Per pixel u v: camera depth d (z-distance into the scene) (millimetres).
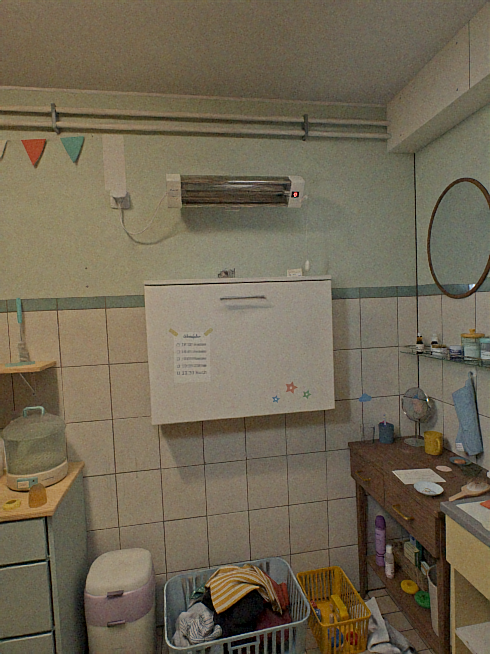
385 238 1876
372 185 1852
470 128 1520
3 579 1259
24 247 1610
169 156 1690
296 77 1594
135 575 1486
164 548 1767
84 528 1670
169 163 1692
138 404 1717
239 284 1576
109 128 1608
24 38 1307
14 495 1381
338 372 1868
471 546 1101
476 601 1225
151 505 1748
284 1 1196
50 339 1644
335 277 1843
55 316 1643
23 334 1625
